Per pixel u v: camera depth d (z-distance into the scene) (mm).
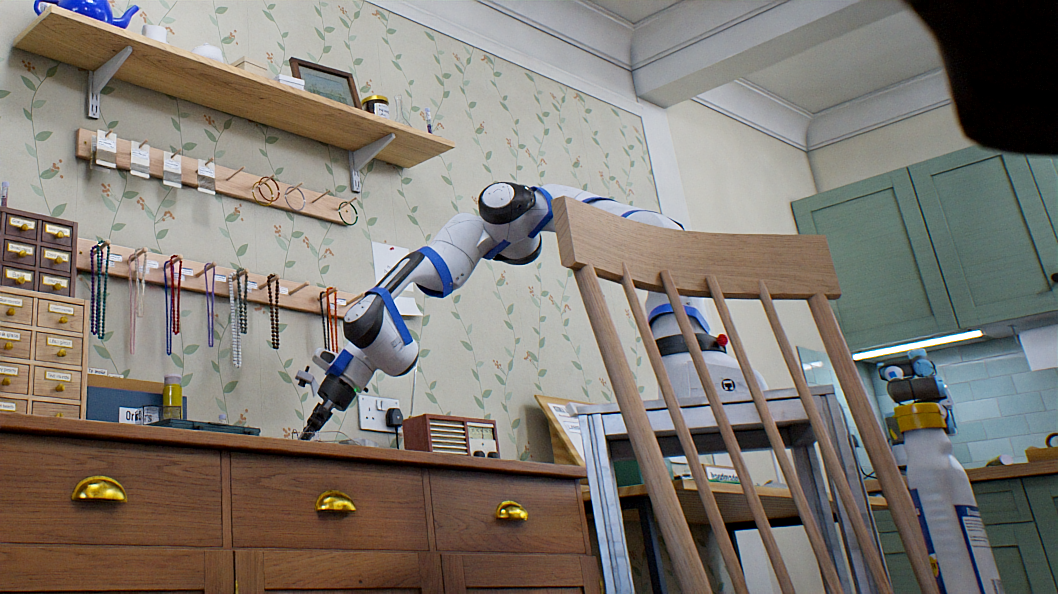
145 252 2345
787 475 1108
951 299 4137
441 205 3192
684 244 1262
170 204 2548
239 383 2483
